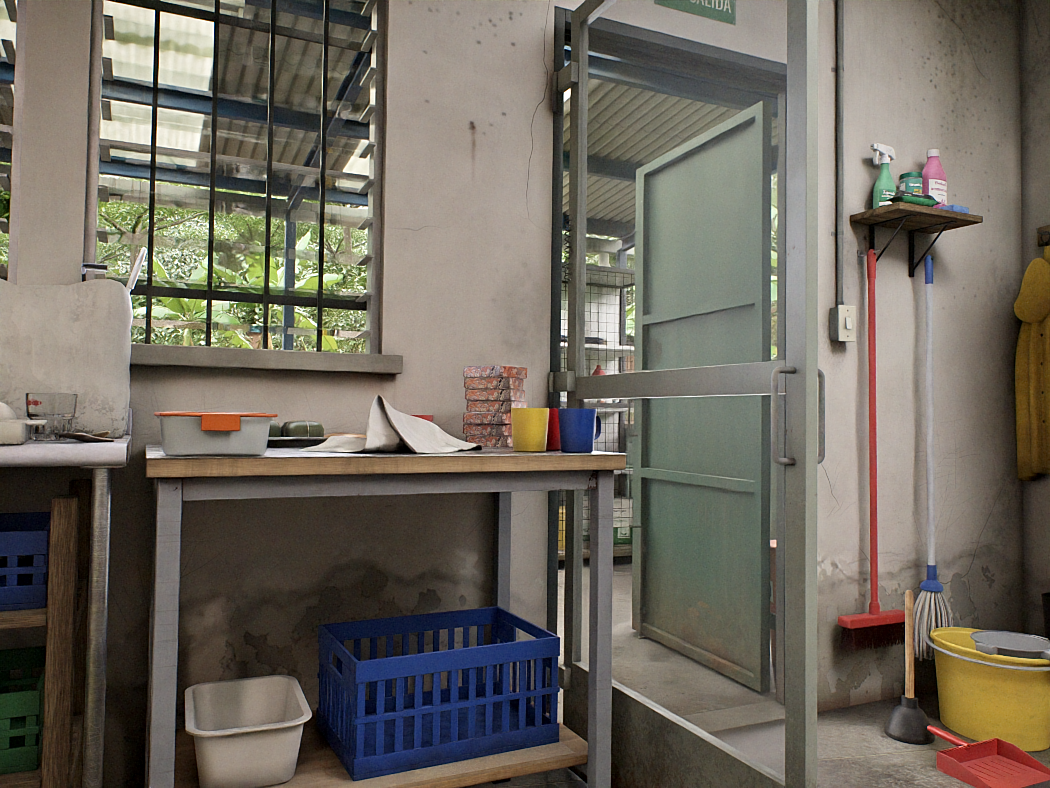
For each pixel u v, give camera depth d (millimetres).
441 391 2119
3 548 1355
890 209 2590
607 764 1645
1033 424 2916
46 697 1335
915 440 2850
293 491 1405
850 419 2723
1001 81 3093
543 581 2229
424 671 1597
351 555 2009
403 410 2075
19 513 1615
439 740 1610
